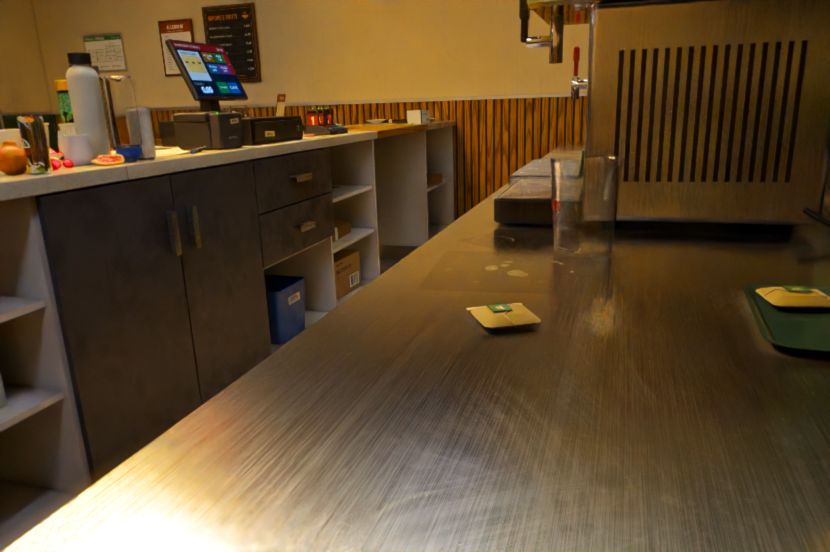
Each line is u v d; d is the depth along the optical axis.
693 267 0.687
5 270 1.521
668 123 0.827
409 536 0.274
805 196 0.802
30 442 1.663
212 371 2.098
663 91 0.818
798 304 0.527
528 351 0.472
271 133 2.476
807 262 0.691
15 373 1.609
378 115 5.144
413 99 5.010
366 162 3.430
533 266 0.713
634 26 0.808
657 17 0.798
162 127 2.471
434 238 0.878
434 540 0.271
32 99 5.909
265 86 5.370
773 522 0.275
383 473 0.322
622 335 0.497
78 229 1.546
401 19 4.875
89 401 1.608
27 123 1.452
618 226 0.907
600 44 0.826
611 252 0.765
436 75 4.910
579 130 4.696
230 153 2.125
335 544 0.271
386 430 0.364
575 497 0.297
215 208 2.067
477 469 0.323
